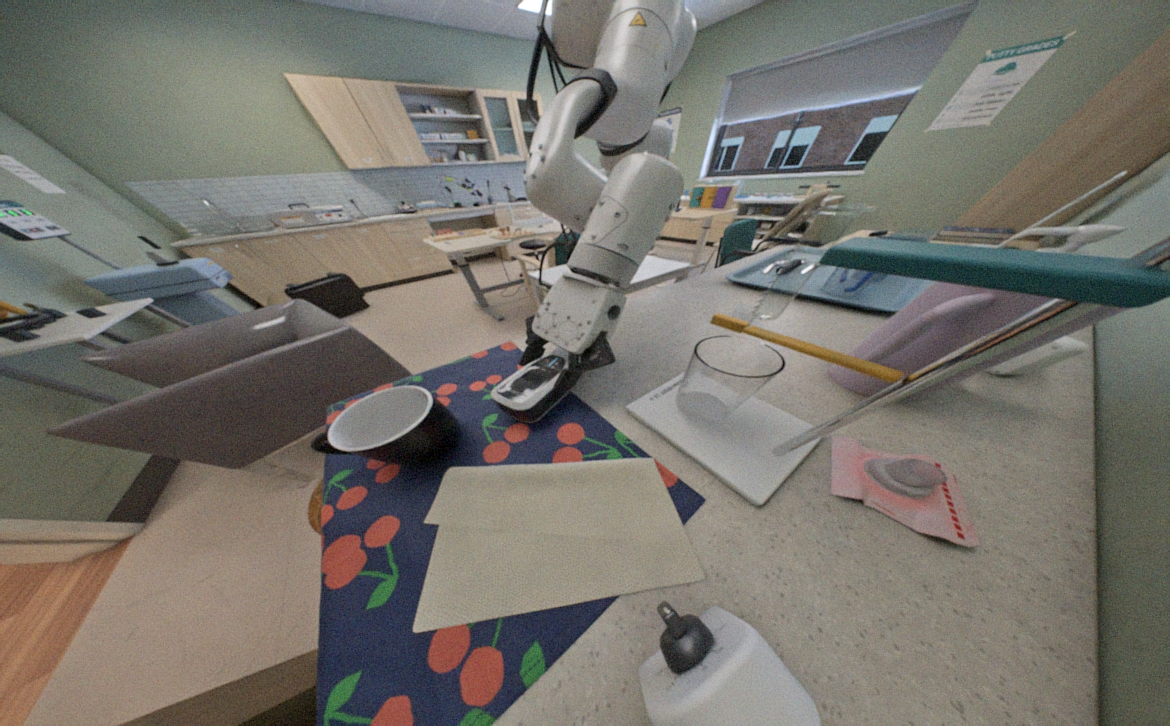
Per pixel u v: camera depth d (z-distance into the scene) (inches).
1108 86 37.95
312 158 99.88
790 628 6.33
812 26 92.29
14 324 34.77
